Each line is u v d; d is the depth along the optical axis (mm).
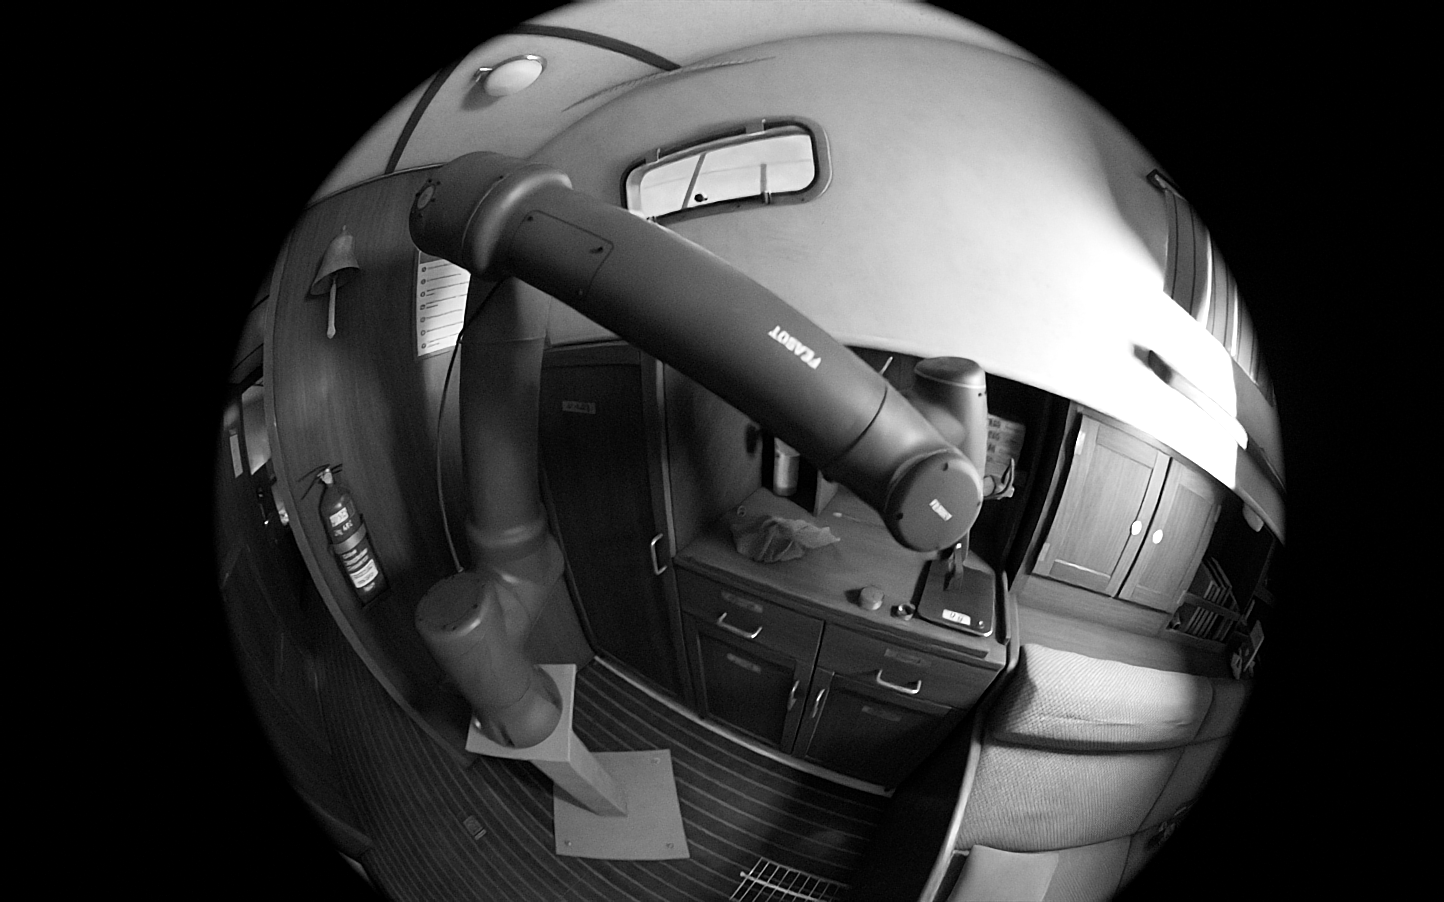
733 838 804
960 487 276
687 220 545
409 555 676
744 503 1069
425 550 726
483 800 718
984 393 386
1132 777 250
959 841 432
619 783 946
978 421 398
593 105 355
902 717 718
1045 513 612
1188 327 151
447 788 686
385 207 239
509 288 315
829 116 303
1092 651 525
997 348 442
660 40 155
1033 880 200
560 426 882
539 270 207
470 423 384
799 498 1101
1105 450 471
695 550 864
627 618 1117
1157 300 185
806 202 439
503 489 448
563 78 201
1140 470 424
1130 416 336
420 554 711
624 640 1211
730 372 251
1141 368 280
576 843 688
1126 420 346
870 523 969
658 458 736
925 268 428
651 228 211
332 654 908
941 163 289
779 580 773
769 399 260
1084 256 251
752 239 526
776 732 1002
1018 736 464
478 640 382
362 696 825
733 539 907
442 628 349
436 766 750
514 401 404
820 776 1018
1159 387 265
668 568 872
